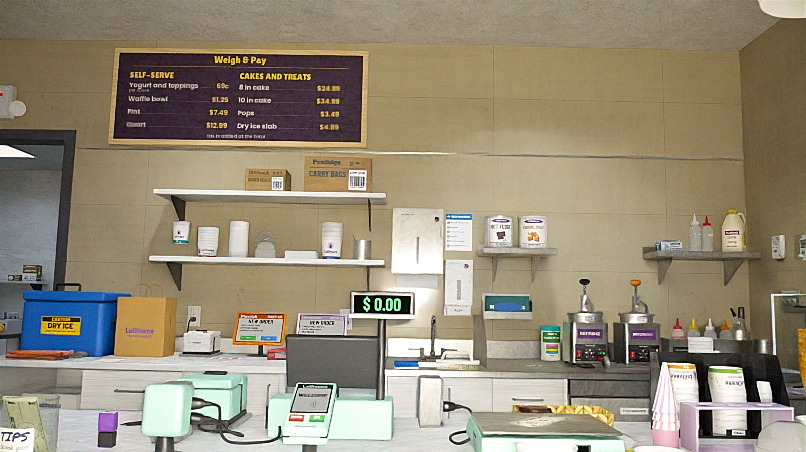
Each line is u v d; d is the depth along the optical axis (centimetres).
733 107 389.8
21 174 811.8
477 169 386.0
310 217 383.2
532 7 343.0
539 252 356.5
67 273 380.0
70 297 331.6
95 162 387.2
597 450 133.2
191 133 385.8
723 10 340.5
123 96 388.4
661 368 159.5
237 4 345.8
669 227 381.9
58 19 366.8
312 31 379.3
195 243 381.7
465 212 383.2
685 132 388.2
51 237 802.9
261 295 378.3
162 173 386.3
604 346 336.1
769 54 359.5
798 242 329.9
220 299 378.1
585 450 133.1
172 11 355.2
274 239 381.8
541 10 346.3
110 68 393.5
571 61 393.2
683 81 391.6
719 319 376.0
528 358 371.8
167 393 137.3
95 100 391.4
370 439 162.3
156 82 389.3
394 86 391.7
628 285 378.3
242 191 358.6
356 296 164.9
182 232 364.3
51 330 329.7
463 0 336.8
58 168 798.0
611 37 379.0
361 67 389.9
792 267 334.7
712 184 384.7
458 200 384.0
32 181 810.7
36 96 391.8
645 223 382.2
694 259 375.6
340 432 160.5
